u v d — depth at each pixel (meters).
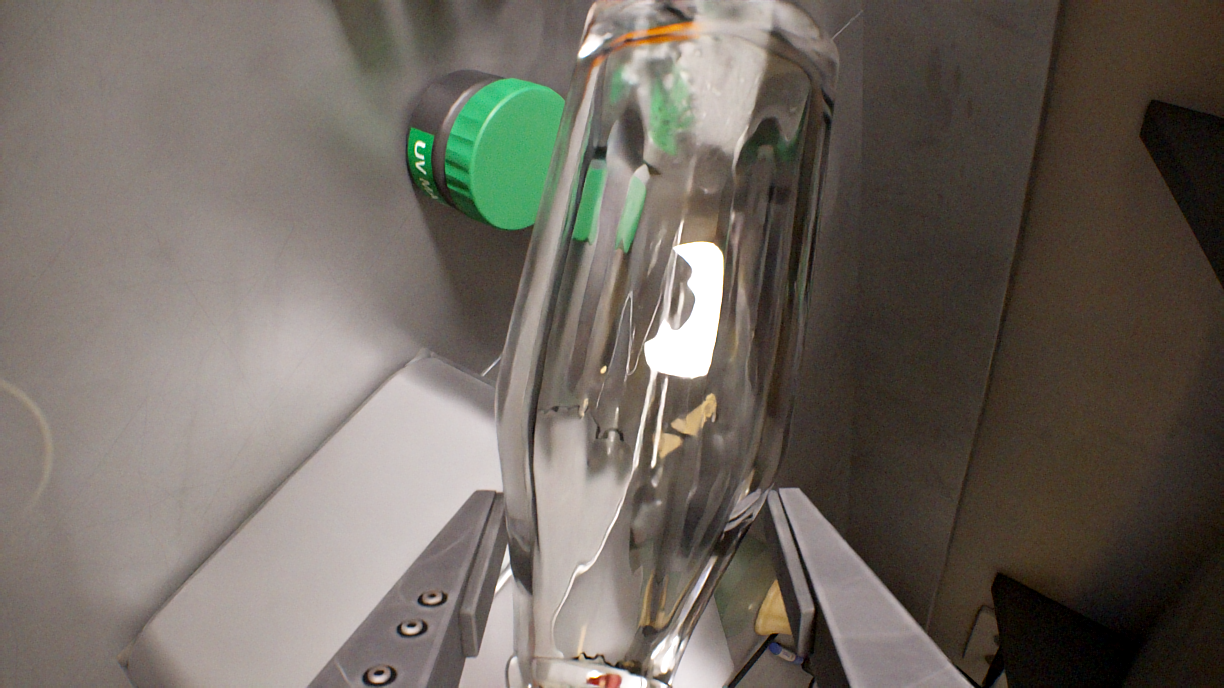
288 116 0.221
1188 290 0.490
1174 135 0.403
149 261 0.205
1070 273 0.542
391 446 0.263
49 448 0.200
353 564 0.236
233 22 0.198
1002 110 0.456
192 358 0.225
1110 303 0.536
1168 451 0.586
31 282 0.183
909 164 0.525
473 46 0.262
